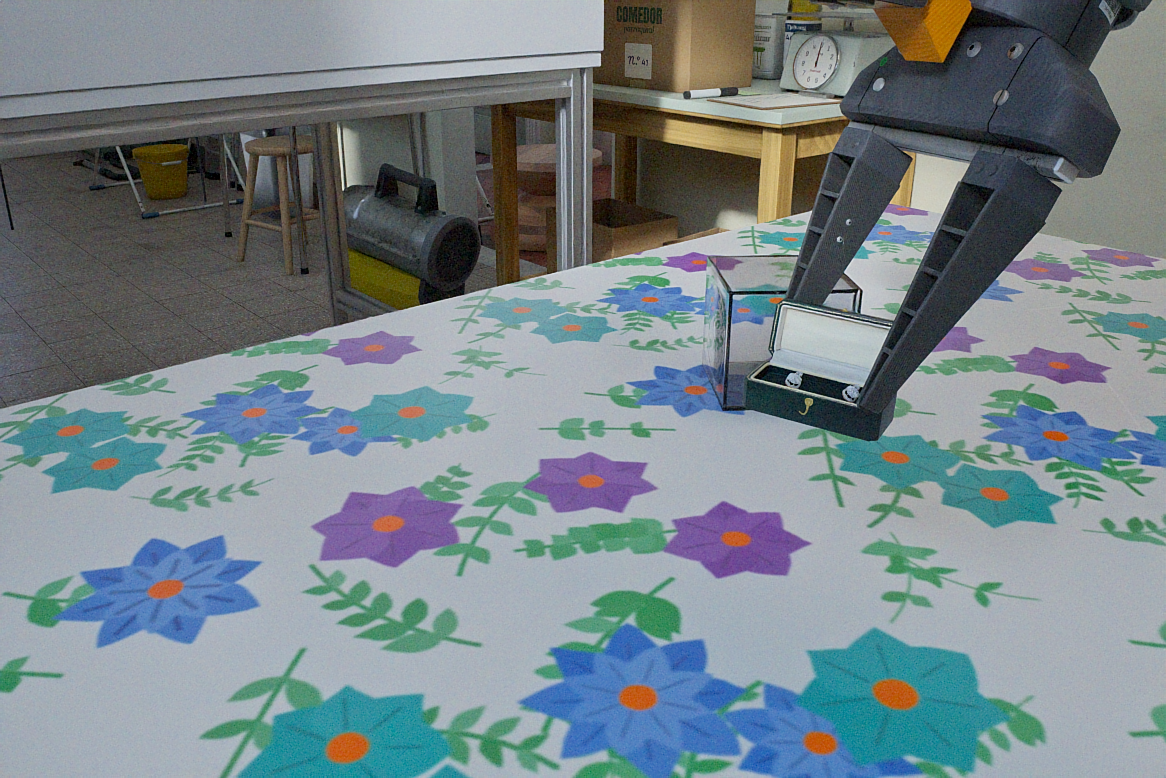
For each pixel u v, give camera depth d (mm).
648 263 902
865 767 332
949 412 600
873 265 898
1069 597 421
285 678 374
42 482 517
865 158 396
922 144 375
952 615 410
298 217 3527
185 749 339
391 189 3169
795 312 402
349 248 3250
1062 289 832
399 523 480
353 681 373
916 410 602
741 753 338
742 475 526
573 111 1736
